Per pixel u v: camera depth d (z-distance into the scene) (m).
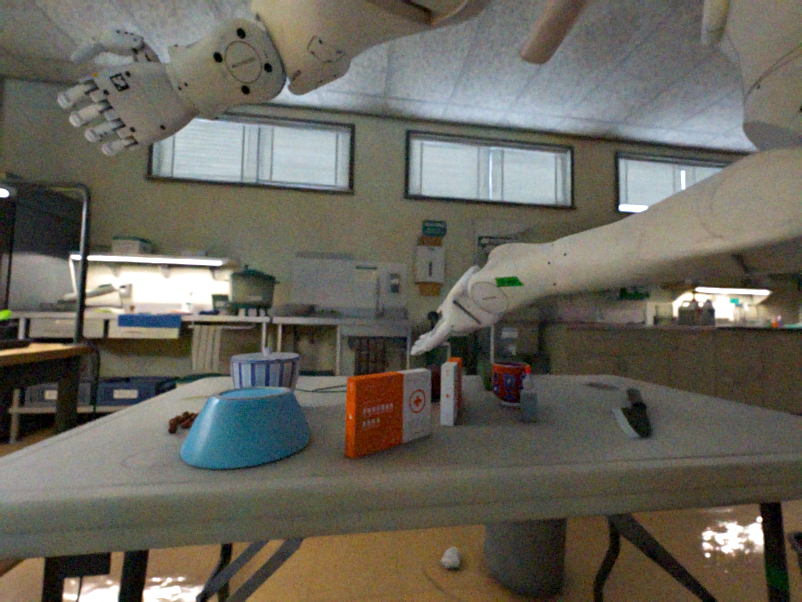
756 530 1.437
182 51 0.356
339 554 1.238
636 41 2.354
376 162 3.257
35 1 2.145
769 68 0.291
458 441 0.433
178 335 2.373
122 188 2.931
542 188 3.546
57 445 0.393
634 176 3.719
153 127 0.398
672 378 2.862
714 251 0.293
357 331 2.552
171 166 3.038
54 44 2.487
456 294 0.574
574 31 2.283
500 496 0.331
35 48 2.528
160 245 2.950
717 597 1.078
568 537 1.364
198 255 2.844
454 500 0.324
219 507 0.292
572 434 0.470
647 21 2.197
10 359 0.781
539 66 2.605
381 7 0.186
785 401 3.008
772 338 3.024
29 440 2.272
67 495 0.286
